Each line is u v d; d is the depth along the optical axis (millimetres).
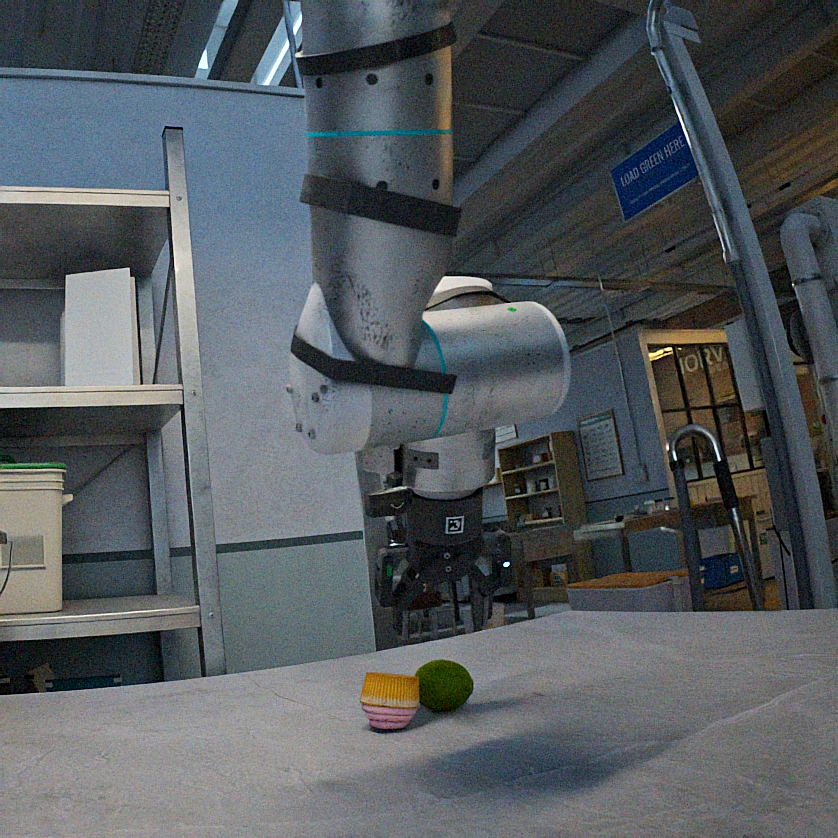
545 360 524
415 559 680
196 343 1283
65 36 3800
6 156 1797
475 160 5995
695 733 469
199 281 1829
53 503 1226
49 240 1501
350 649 1641
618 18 4211
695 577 1895
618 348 6779
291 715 773
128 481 1634
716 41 3951
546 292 8982
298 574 1666
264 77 4797
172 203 1355
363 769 549
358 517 1747
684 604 2172
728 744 426
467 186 6156
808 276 1895
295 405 568
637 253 7781
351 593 1684
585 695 659
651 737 488
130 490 1629
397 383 497
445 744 585
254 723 752
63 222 1427
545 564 7750
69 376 1312
